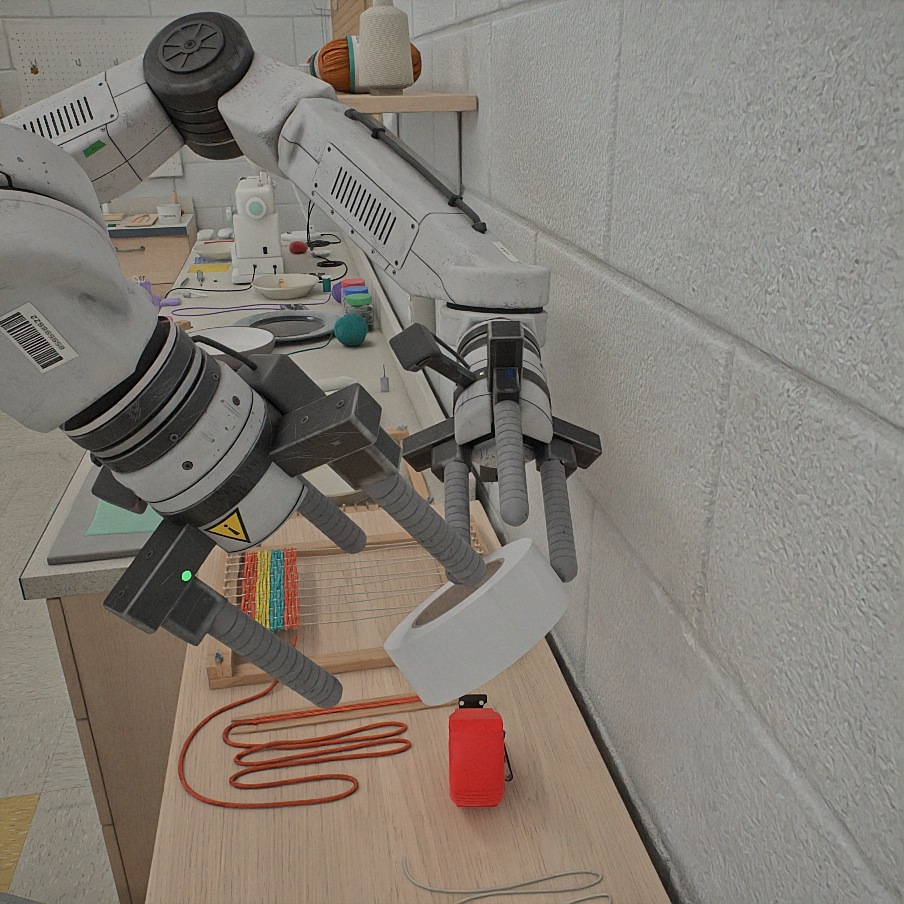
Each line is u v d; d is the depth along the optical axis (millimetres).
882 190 340
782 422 427
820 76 373
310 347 2000
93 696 1171
